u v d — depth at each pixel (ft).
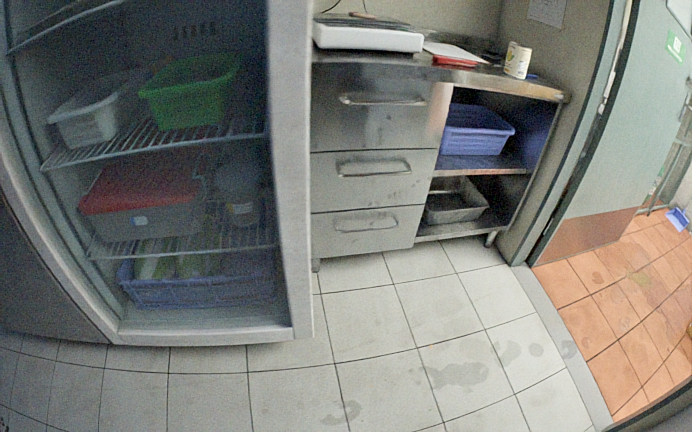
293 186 1.779
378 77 2.385
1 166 1.046
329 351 3.329
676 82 2.425
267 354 3.219
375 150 2.974
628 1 3.402
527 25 3.257
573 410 2.601
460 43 3.951
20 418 1.515
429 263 4.453
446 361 3.279
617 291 4.053
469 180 4.680
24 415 1.591
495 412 2.744
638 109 2.662
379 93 2.583
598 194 3.612
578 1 2.268
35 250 1.568
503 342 3.459
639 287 4.098
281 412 2.715
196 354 3.073
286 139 1.574
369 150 2.962
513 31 3.570
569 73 2.807
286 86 1.385
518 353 3.323
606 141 2.919
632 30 1.921
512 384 2.999
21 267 1.587
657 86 2.442
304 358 3.234
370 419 2.733
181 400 2.608
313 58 2.286
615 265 4.551
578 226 4.014
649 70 2.258
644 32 1.892
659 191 5.470
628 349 3.138
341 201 3.302
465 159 3.730
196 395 2.694
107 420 2.138
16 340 2.325
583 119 2.777
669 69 2.259
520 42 3.501
